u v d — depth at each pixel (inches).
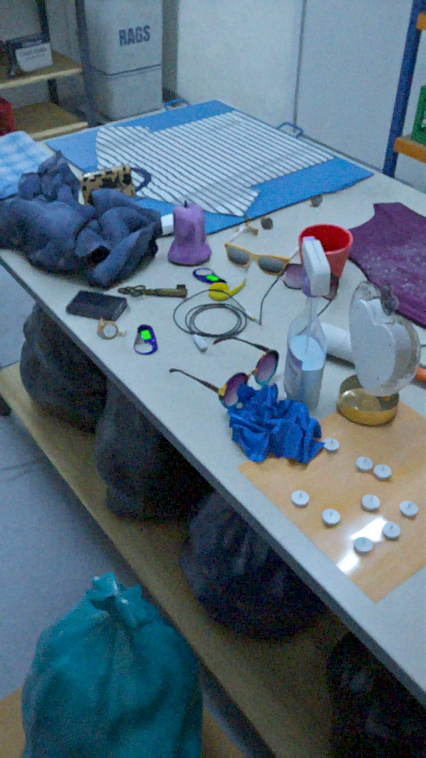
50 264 55.17
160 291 53.43
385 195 67.28
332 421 43.16
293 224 62.73
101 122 169.69
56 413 78.52
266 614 55.19
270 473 39.86
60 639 41.04
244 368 47.13
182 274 56.21
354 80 130.65
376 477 39.66
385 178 70.21
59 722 39.64
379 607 33.41
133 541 67.58
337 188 66.28
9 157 69.27
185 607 62.16
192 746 43.74
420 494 38.72
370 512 37.74
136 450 62.96
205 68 165.87
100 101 170.81
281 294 54.04
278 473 39.87
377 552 35.77
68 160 72.63
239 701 55.78
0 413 91.66
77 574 73.80
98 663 39.25
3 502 81.19
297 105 145.66
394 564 35.22
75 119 163.83
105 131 78.00
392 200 66.47
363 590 34.07
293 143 75.54
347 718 48.10
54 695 39.86
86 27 147.77
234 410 43.52
